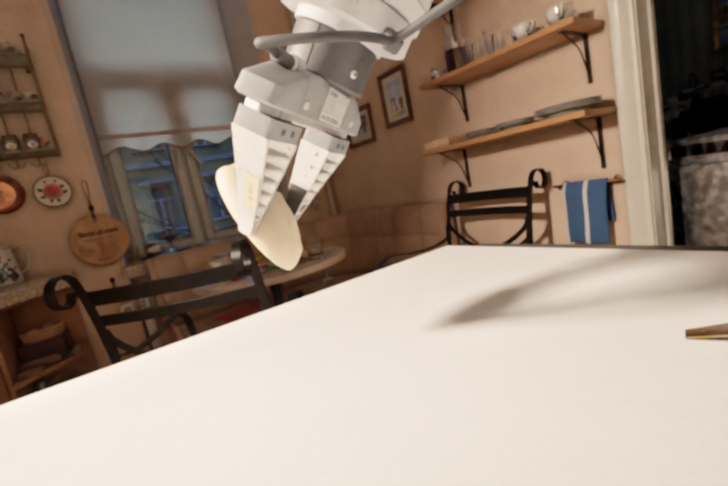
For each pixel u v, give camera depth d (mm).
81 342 2256
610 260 424
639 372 219
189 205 2938
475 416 209
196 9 2884
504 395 223
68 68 2258
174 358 392
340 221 2881
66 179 2223
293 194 334
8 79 2080
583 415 194
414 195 2445
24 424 311
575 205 1599
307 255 2021
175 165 2886
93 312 1117
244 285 1688
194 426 257
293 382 290
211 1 2942
